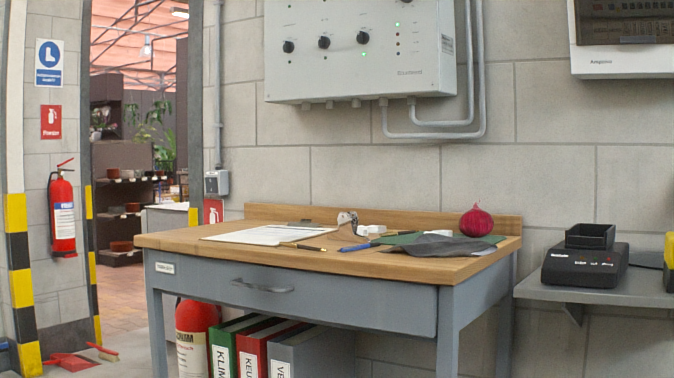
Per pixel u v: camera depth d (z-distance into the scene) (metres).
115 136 11.684
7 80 2.746
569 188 1.347
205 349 1.845
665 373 1.225
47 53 3.145
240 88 1.870
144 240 1.473
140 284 5.287
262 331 1.494
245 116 1.865
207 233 1.539
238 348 1.432
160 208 3.335
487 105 1.447
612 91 1.274
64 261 3.302
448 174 1.515
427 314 1.078
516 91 1.404
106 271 5.832
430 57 1.392
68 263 3.326
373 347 1.664
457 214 1.487
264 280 1.280
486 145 1.455
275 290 1.215
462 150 1.491
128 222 6.550
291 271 1.239
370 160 1.635
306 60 1.583
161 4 14.432
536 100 1.378
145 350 3.474
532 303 1.410
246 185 1.878
